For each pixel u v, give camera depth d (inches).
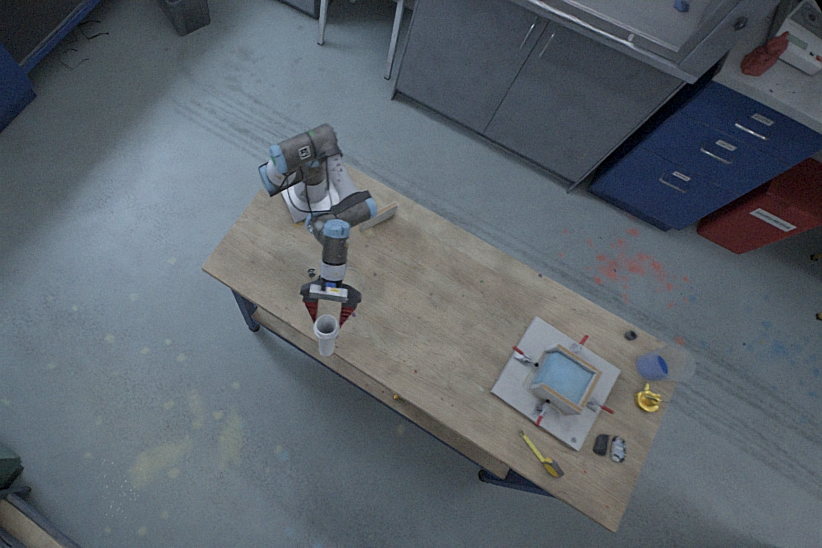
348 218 43.78
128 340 90.33
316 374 88.36
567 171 94.49
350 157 102.06
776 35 63.98
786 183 80.62
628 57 70.46
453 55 87.22
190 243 96.20
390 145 102.94
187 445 84.69
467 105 95.06
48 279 94.00
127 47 110.98
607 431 52.45
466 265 58.28
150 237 96.61
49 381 88.08
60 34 102.25
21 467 82.91
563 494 50.55
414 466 83.55
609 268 94.45
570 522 80.83
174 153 102.45
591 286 93.34
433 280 57.71
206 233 96.84
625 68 71.98
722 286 93.29
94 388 87.68
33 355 89.52
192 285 93.55
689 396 87.03
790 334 90.43
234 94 106.99
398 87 101.72
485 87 89.04
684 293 92.88
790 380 87.86
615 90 75.60
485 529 80.53
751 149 72.26
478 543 79.90
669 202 88.19
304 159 44.56
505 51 80.71
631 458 51.62
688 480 82.79
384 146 102.87
